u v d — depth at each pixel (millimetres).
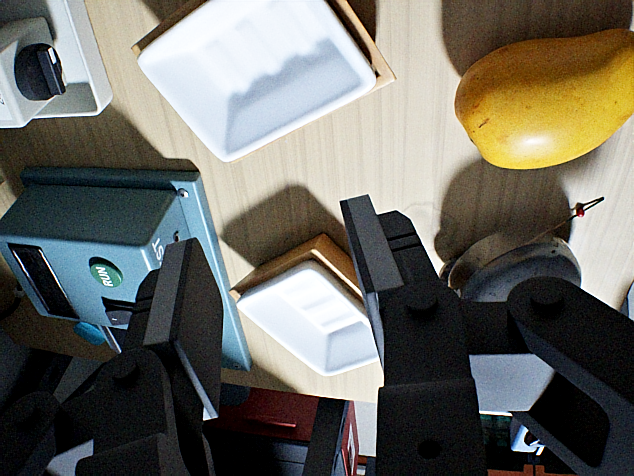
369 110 346
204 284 121
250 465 1213
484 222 389
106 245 369
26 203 411
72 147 417
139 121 387
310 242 416
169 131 389
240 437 1122
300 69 311
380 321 96
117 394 83
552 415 84
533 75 256
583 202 359
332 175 388
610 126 264
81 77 364
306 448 1092
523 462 2064
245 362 557
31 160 437
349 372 556
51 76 322
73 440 83
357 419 1428
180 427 90
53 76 322
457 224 396
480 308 88
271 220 430
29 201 413
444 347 77
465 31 297
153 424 76
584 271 401
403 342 79
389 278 94
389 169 375
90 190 415
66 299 423
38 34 328
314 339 472
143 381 84
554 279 82
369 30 309
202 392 101
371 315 95
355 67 277
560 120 258
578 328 73
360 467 1663
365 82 279
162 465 65
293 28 291
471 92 274
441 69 316
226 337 531
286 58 308
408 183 380
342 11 268
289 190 405
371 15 302
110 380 86
